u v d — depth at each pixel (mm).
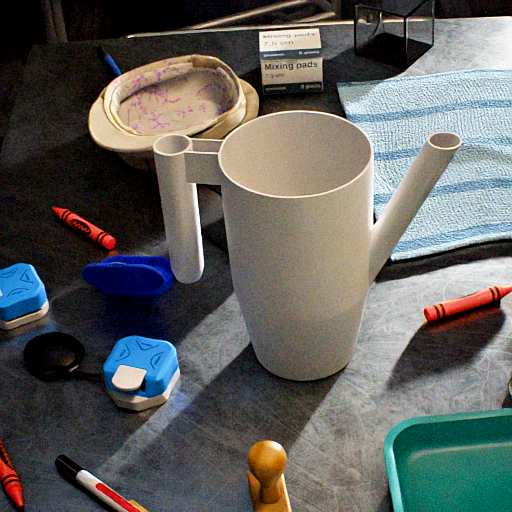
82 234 1270
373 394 1057
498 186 1287
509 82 1460
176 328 1142
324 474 986
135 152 1302
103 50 1575
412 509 945
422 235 1226
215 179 996
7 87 3341
